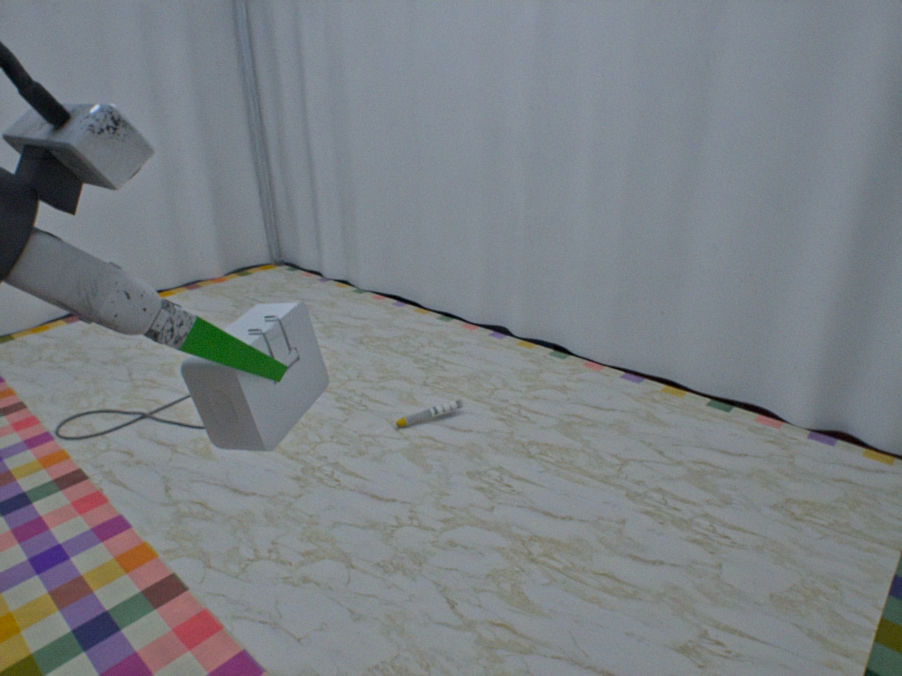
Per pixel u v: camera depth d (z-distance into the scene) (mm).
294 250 1599
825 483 718
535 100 962
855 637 523
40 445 844
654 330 954
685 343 929
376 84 1203
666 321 939
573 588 587
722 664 505
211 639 545
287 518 691
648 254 918
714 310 876
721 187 821
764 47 730
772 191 778
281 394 366
